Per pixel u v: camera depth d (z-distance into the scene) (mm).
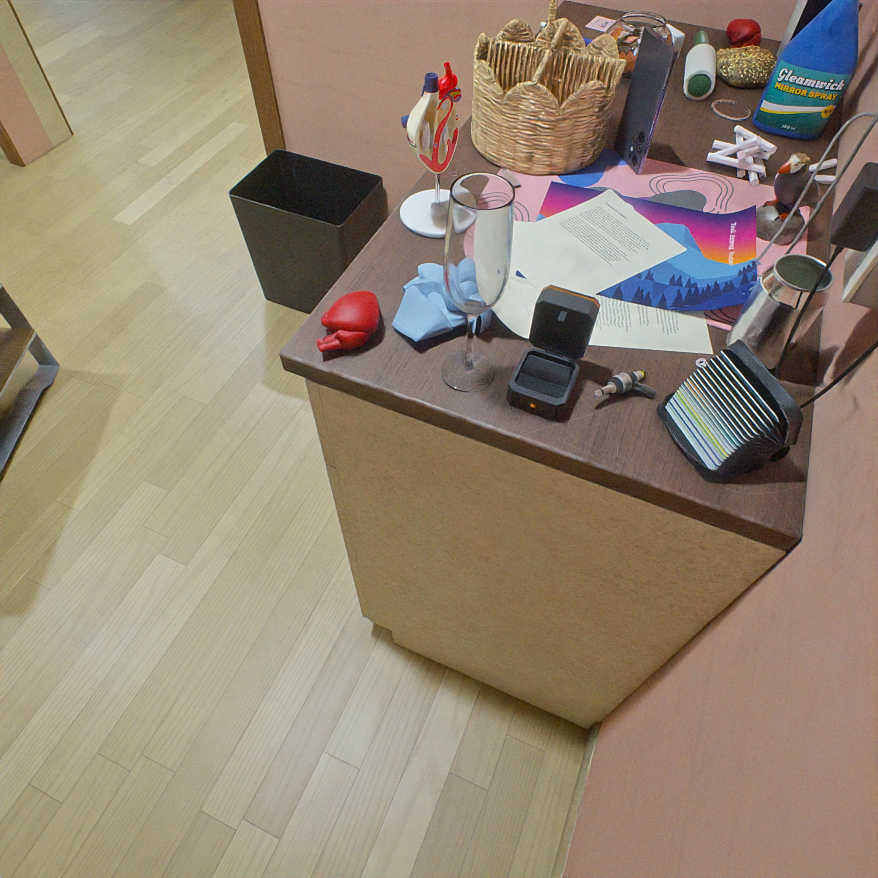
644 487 593
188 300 2014
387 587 1111
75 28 3169
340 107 1680
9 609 1408
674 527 622
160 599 1429
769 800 453
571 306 597
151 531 1529
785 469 600
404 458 736
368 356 673
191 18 3271
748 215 811
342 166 1796
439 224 799
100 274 2077
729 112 1005
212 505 1576
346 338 655
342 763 1241
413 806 1201
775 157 929
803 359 686
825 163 904
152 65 2954
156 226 2235
